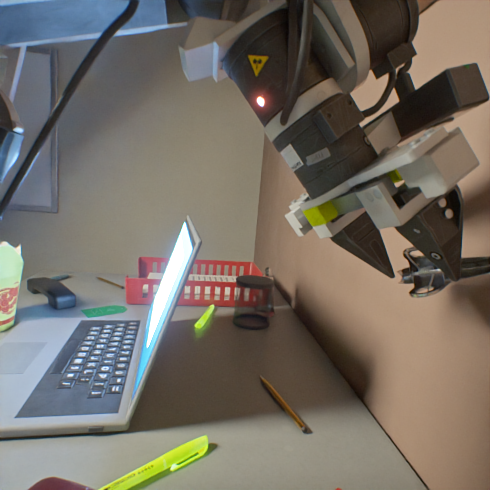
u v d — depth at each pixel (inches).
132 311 31.36
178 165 59.32
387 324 18.78
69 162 56.97
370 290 20.81
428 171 7.08
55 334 24.15
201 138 59.07
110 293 35.75
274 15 8.52
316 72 8.85
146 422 17.07
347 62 8.80
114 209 59.15
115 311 30.92
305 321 32.41
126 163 58.16
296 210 12.20
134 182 58.84
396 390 17.60
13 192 9.47
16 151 9.19
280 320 32.30
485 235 12.74
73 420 15.84
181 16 9.85
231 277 42.89
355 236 11.46
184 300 33.75
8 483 13.11
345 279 24.36
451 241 8.60
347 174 9.02
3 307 24.92
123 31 9.72
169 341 26.04
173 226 60.94
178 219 60.85
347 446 16.62
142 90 56.60
